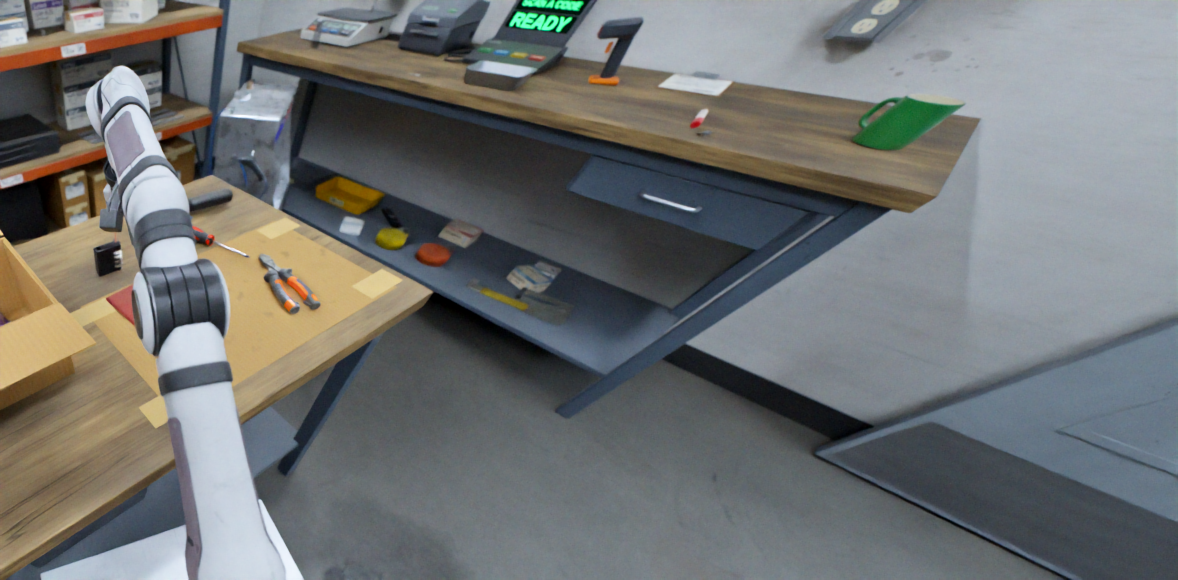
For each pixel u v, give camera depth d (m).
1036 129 0.983
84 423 0.610
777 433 1.450
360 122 2.290
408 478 1.404
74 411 0.625
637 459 1.410
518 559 1.220
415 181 2.186
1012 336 1.108
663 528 1.258
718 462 1.389
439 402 1.605
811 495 1.303
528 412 1.556
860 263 1.243
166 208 0.302
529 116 1.235
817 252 0.951
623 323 1.547
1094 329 1.024
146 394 0.641
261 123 1.523
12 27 1.518
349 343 0.693
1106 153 0.937
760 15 1.204
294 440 1.280
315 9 2.227
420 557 1.236
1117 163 0.933
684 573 1.175
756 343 1.474
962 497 1.191
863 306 1.269
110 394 0.644
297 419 1.584
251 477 0.274
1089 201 0.970
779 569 1.170
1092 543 1.067
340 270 0.826
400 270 1.838
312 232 0.927
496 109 1.291
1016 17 0.952
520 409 1.566
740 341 1.502
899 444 1.239
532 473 1.395
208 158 2.377
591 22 1.467
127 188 0.326
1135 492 0.999
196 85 2.568
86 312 0.777
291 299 0.743
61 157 1.882
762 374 1.493
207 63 2.512
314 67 1.714
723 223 1.048
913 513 1.253
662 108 1.164
